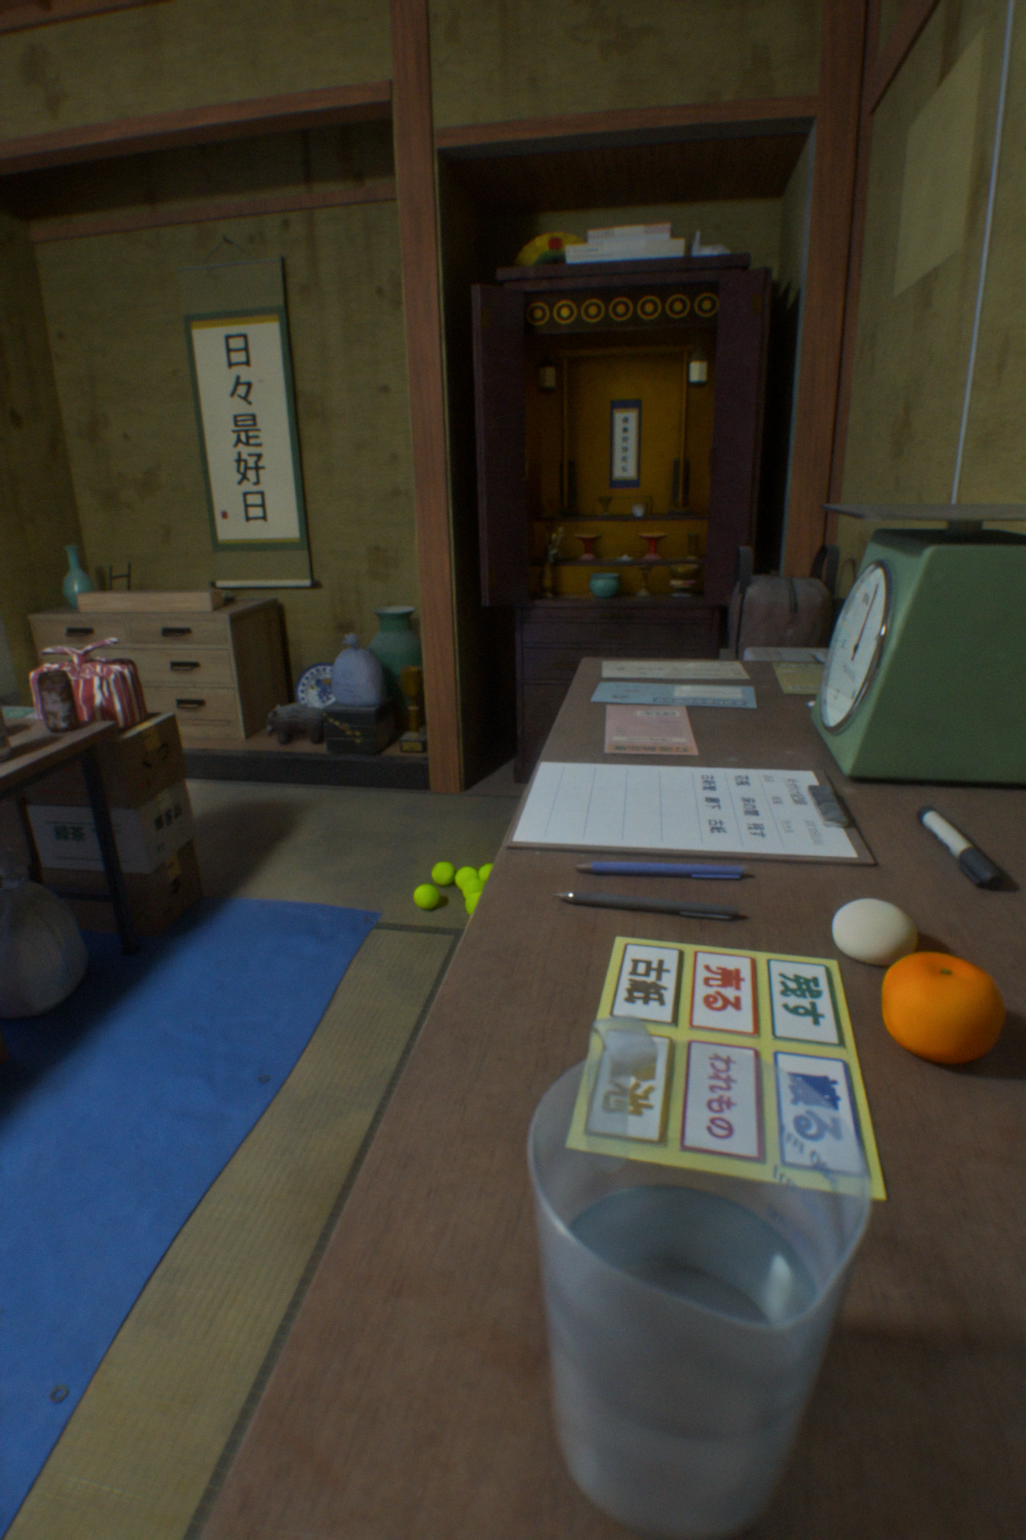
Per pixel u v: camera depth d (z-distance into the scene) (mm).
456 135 2113
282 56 2126
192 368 3068
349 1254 344
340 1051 1544
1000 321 1133
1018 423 1072
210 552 3352
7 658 3054
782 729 1029
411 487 3109
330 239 2854
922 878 648
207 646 2979
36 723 1725
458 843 2411
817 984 513
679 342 2729
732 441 2263
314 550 3267
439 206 2196
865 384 1923
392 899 2101
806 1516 247
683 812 776
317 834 2496
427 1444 272
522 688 2754
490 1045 473
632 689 1232
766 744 975
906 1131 399
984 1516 243
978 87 1205
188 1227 1173
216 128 2235
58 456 3262
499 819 2570
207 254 2947
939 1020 427
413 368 2340
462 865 2274
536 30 2004
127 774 1792
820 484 2246
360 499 3161
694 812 776
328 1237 1155
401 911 2041
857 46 1883
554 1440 272
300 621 3383
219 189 2861
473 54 2048
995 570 747
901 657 790
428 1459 267
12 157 2336
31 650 3175
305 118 2201
